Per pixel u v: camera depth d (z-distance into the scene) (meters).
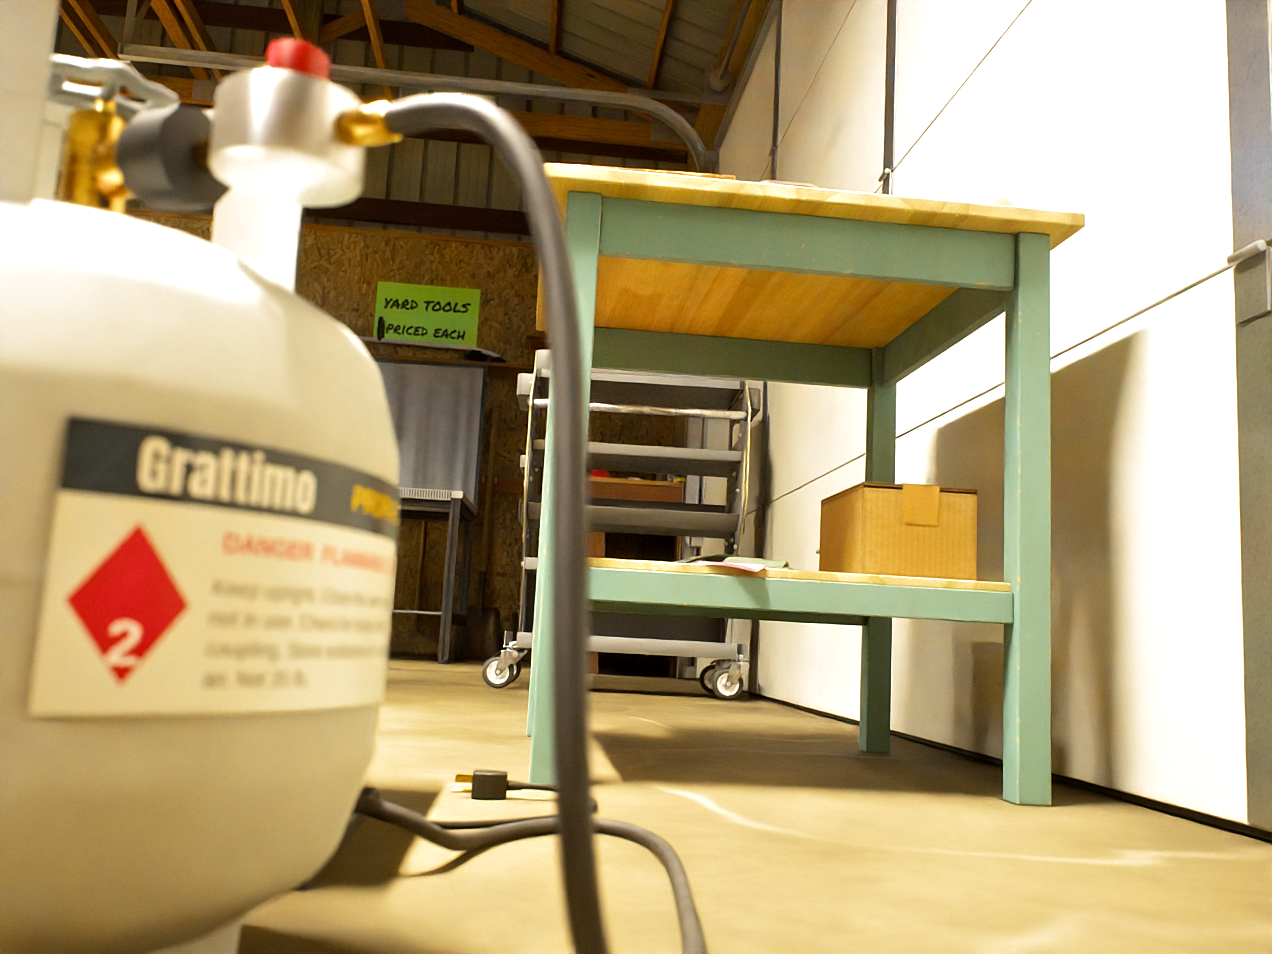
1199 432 1.242
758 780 1.377
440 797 1.102
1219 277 1.225
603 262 1.574
